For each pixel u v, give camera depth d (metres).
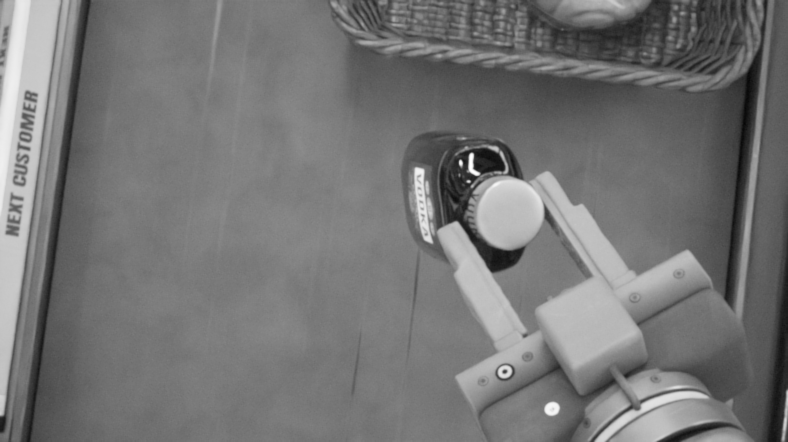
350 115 1.184
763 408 1.169
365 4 1.172
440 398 1.168
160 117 1.183
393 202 1.179
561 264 1.176
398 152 1.182
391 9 1.184
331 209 1.178
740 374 0.701
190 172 1.180
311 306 1.173
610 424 0.666
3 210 1.135
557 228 0.757
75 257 1.175
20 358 1.146
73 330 1.171
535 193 0.753
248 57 1.187
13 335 1.152
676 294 0.698
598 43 1.182
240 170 1.180
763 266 1.177
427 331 1.172
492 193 0.749
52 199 1.155
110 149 1.181
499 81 1.186
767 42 1.163
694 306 0.691
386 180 1.180
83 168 1.180
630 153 1.182
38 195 1.168
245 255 1.176
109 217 1.178
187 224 1.177
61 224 1.177
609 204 1.179
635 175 1.181
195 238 1.177
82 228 1.177
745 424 1.168
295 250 1.176
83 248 1.176
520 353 0.701
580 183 1.180
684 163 1.182
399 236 1.177
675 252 1.177
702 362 0.682
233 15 1.189
